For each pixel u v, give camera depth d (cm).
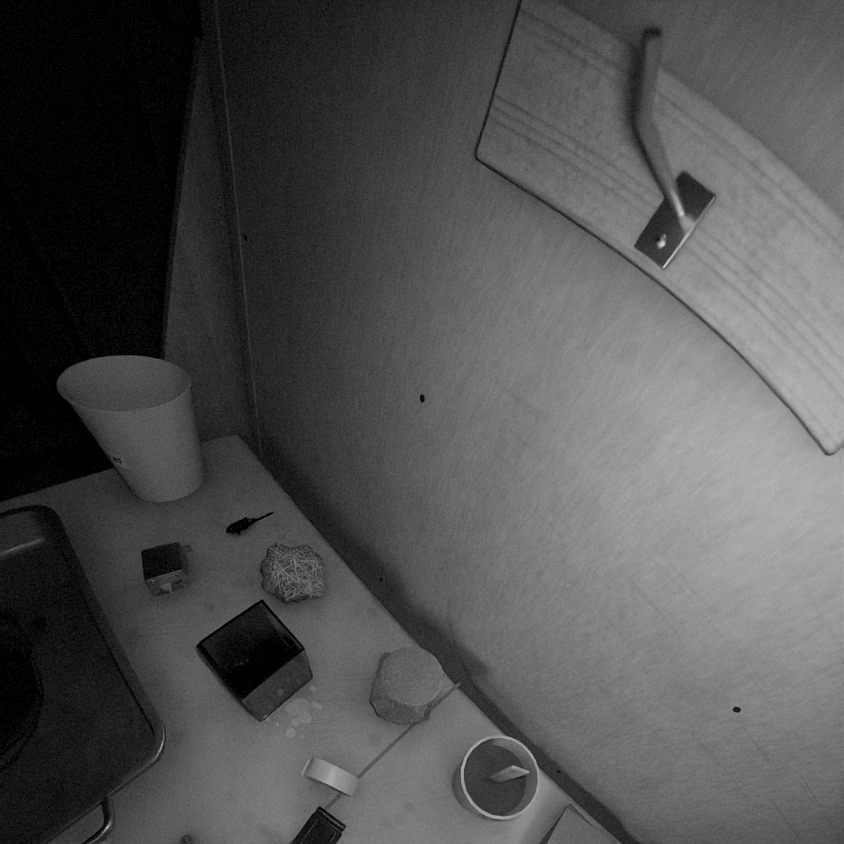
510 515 28.2
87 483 22.6
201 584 29.2
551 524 26.8
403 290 17.8
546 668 38.7
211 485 32.5
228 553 32.0
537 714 45.6
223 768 25.8
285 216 15.7
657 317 13.6
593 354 16.6
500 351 18.8
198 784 23.9
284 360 27.8
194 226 16.0
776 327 10.4
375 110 9.2
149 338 56.5
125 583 23.8
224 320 25.3
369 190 12.9
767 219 7.6
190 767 23.9
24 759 14.7
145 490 25.5
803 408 12.1
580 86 6.3
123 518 24.7
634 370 16.3
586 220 10.3
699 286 10.7
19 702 15.3
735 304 10.5
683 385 15.6
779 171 6.3
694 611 25.1
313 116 9.9
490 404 22.0
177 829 21.4
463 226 13.3
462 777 32.6
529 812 42.8
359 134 10.3
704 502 19.7
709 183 7.5
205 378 29.0
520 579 32.4
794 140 6.0
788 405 12.6
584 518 25.0
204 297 21.7
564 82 6.3
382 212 13.8
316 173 12.7
